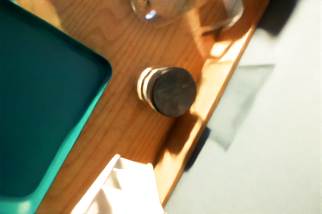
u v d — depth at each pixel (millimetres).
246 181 175
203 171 231
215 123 248
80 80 239
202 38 308
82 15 222
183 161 262
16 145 227
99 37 237
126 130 291
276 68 197
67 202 280
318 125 141
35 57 211
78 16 220
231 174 193
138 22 254
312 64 165
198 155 252
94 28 231
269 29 231
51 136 242
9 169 230
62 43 218
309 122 148
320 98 148
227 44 284
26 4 196
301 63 174
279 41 209
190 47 302
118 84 265
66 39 209
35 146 236
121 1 237
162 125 320
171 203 261
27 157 236
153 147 325
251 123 197
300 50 181
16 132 223
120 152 297
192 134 268
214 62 296
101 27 235
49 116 234
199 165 242
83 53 229
